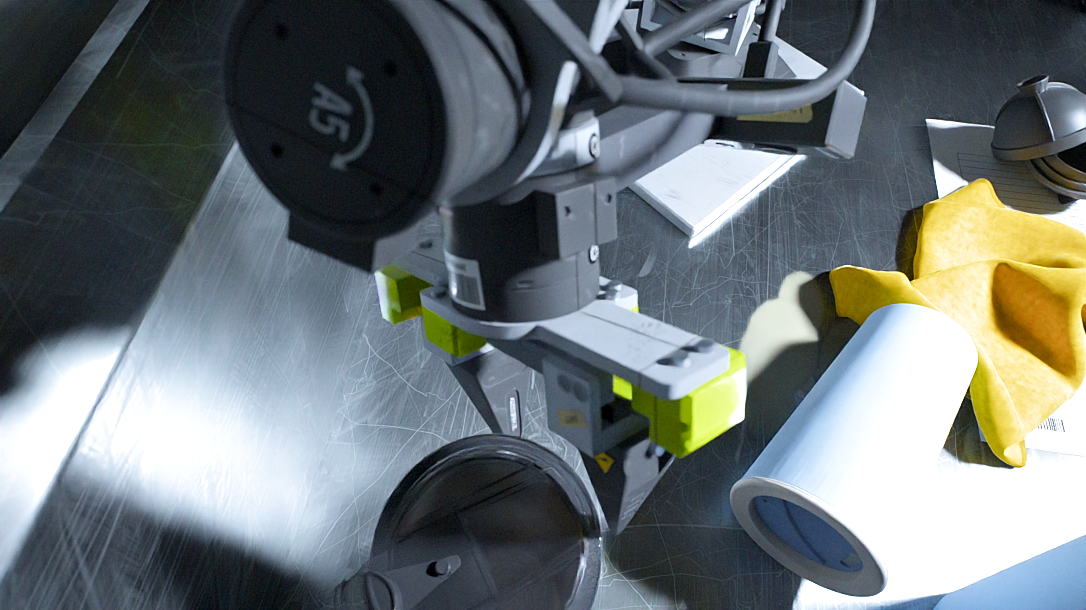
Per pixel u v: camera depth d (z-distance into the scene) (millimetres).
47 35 284
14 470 219
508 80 163
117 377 247
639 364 201
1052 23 687
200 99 295
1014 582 333
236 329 324
